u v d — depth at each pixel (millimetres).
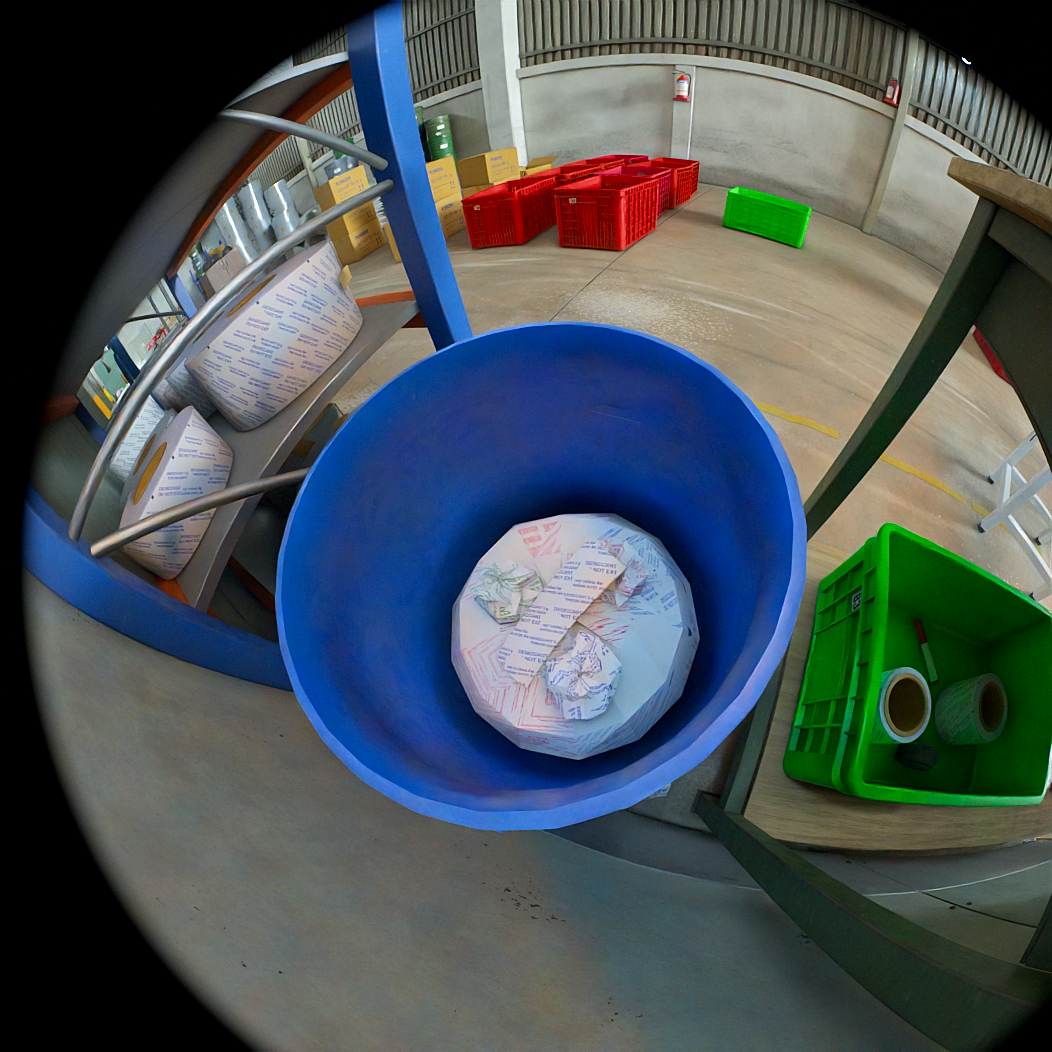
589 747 387
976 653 553
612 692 370
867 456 429
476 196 1455
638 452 412
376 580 325
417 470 339
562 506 552
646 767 145
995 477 950
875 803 472
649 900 253
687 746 141
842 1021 70
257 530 747
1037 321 109
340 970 53
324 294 270
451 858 210
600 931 181
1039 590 743
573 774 405
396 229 273
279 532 742
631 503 515
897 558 477
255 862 76
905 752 463
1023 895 140
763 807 487
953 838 413
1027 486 647
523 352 275
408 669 353
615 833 438
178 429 186
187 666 168
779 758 519
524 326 253
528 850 288
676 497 435
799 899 201
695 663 570
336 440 213
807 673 551
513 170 2008
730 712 145
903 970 69
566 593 386
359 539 289
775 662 154
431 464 353
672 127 2198
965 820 424
